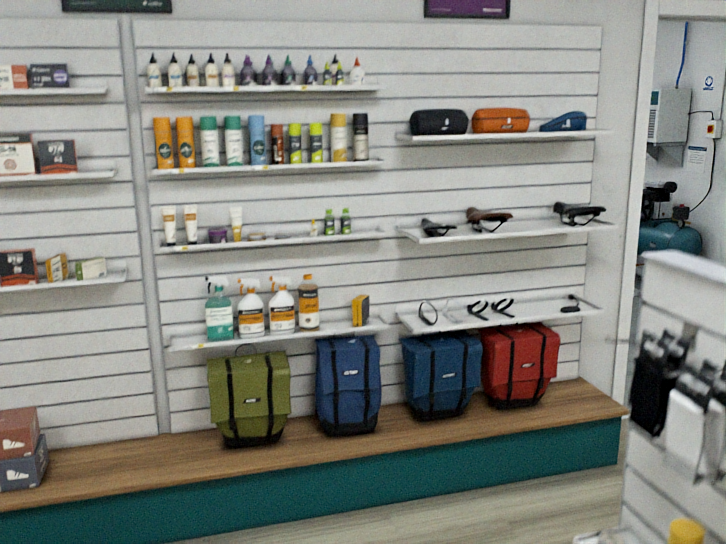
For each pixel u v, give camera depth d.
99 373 2.762
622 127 3.153
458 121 2.729
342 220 2.803
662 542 1.507
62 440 2.788
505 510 2.832
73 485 2.524
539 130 2.905
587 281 3.307
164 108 2.584
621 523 1.652
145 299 2.759
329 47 2.703
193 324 2.817
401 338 2.964
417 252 3.009
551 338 2.992
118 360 2.770
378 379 2.815
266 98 2.676
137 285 2.718
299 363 2.987
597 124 3.115
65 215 2.582
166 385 2.848
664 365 1.330
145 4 2.493
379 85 2.632
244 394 2.662
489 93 2.919
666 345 1.322
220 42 2.581
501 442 2.962
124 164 2.595
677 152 5.740
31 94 2.448
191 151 2.566
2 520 2.455
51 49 2.434
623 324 3.412
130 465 2.658
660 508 1.504
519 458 3.009
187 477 2.568
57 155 2.442
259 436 2.754
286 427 2.948
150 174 2.629
